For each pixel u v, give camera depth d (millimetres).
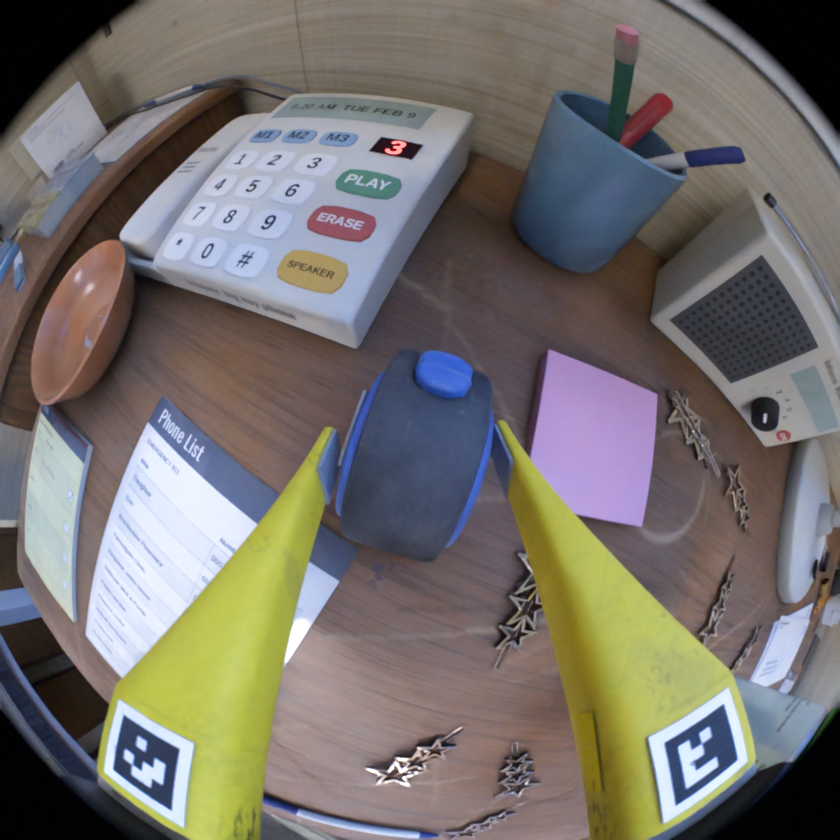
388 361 153
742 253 82
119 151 116
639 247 185
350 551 135
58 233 98
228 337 151
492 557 139
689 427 156
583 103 97
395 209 127
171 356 147
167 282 151
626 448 143
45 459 119
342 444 144
